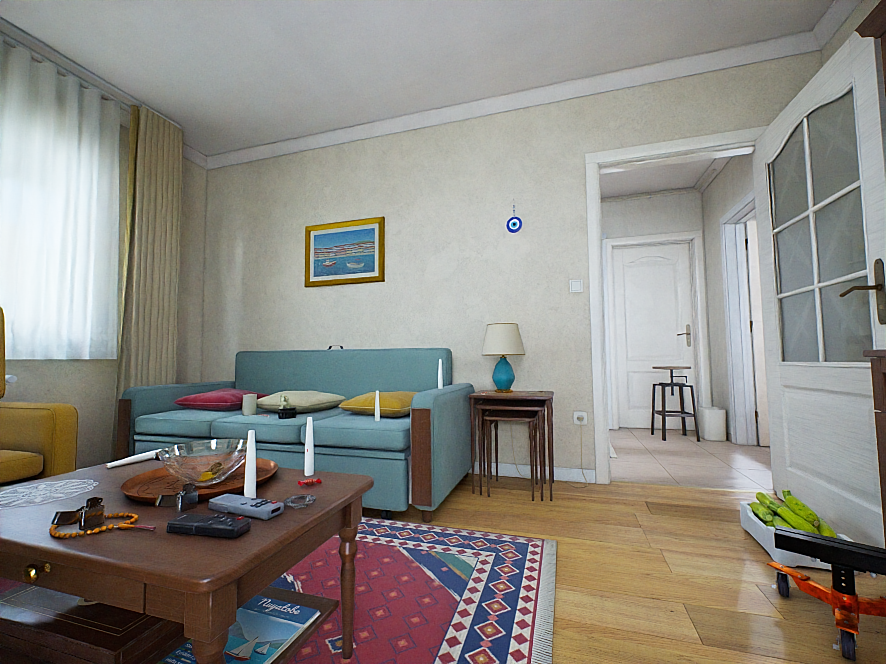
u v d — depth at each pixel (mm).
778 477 2155
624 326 4447
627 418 4382
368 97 2738
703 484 2421
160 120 2863
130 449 2427
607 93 2582
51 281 2377
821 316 1796
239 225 3440
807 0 2020
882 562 1050
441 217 2879
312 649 1054
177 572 603
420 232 2922
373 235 3026
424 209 2923
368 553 1574
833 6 2040
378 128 3031
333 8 2043
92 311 2601
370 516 1968
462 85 2626
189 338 3370
